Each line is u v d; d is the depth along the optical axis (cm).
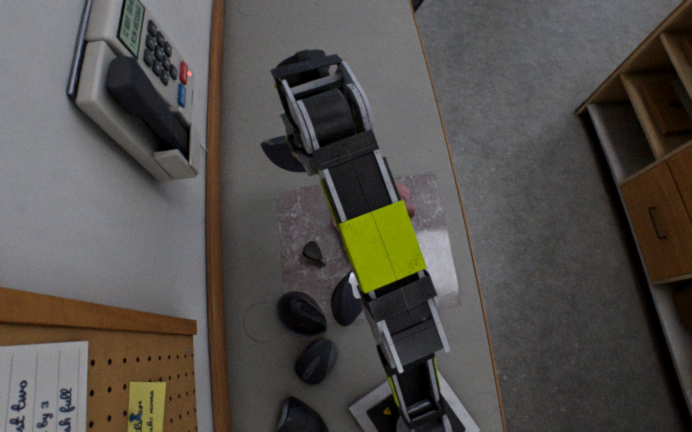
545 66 210.0
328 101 36.3
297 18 103.4
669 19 134.6
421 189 87.2
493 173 187.7
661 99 155.5
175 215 62.0
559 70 209.4
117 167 44.6
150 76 46.4
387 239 37.8
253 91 95.4
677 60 135.3
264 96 94.9
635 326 164.1
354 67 97.9
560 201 183.5
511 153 191.4
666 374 157.2
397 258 38.0
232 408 72.3
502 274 171.9
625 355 160.0
